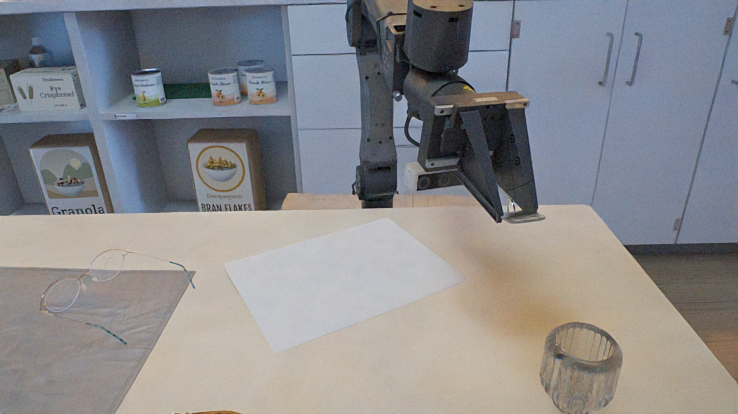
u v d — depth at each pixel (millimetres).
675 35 1690
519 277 715
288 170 2371
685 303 1853
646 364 561
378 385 545
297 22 1676
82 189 2051
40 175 2018
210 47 2131
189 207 2369
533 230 830
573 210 888
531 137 1846
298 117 1815
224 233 844
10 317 657
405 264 749
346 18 833
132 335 623
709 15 1662
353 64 1735
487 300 670
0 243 830
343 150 1869
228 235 838
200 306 672
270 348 599
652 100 1786
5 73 1926
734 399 514
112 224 881
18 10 1655
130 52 2071
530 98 1785
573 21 1673
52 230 866
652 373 549
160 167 2349
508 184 497
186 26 2094
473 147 463
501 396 527
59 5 1649
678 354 573
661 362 563
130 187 2054
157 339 615
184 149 2327
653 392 526
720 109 1799
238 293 696
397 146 1821
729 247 2137
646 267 2065
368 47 848
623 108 1799
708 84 1761
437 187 569
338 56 1723
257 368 571
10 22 2085
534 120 1819
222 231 850
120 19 1990
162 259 777
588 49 1711
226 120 2268
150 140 2248
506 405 517
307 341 609
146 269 753
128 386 549
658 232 2016
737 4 1656
